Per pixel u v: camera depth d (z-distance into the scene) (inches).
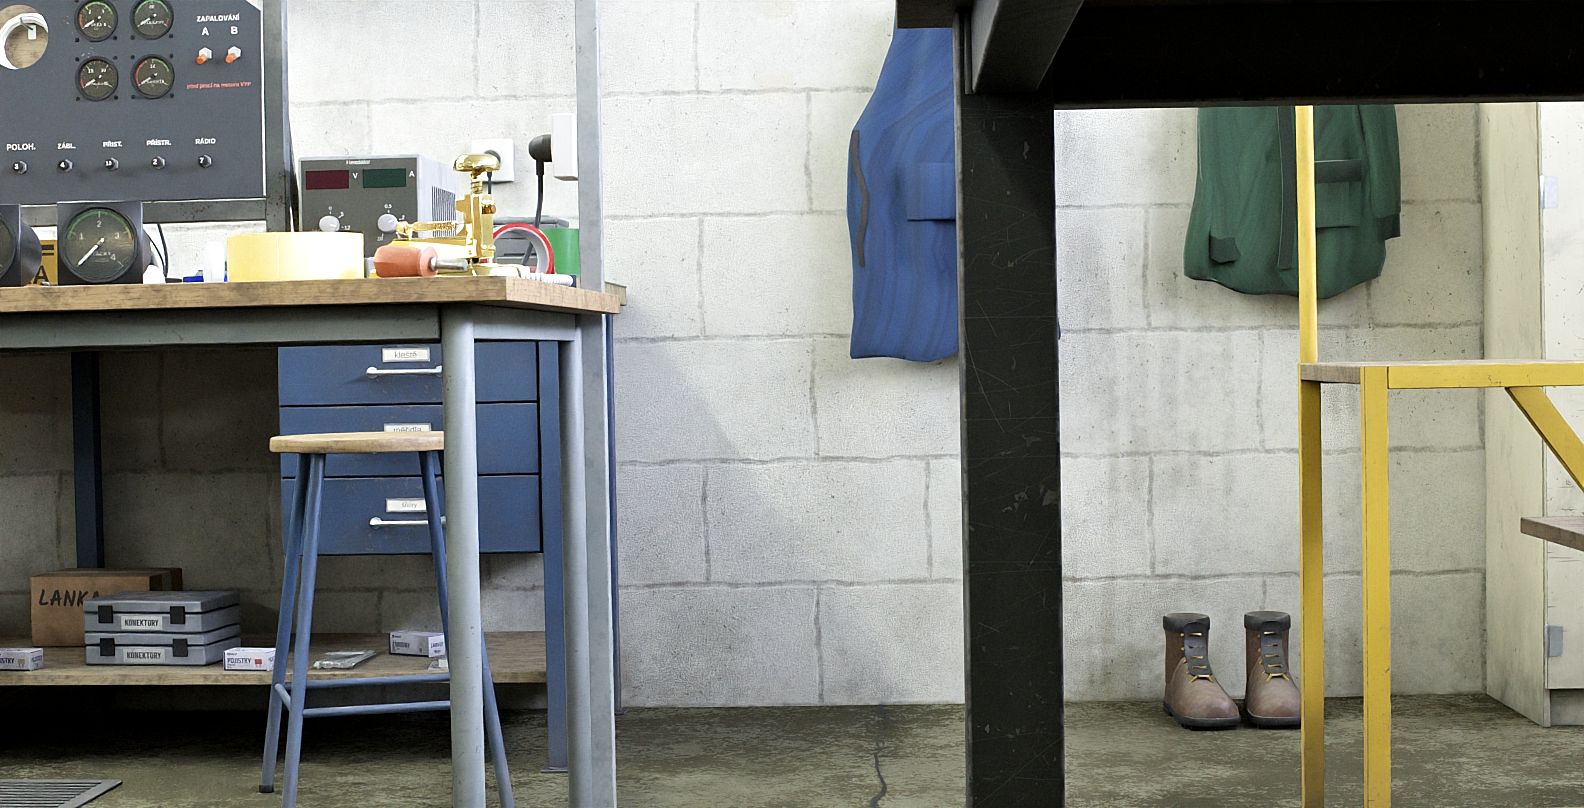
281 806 140.34
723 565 188.12
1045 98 42.45
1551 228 166.68
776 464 187.74
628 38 187.49
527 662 166.57
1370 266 180.84
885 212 183.01
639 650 188.59
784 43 186.93
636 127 187.63
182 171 110.58
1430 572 185.56
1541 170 166.68
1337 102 43.08
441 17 188.14
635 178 187.72
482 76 188.10
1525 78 42.33
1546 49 42.30
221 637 169.77
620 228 187.87
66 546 190.57
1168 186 185.80
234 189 110.49
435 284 87.55
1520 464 173.92
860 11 186.60
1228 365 185.92
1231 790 148.26
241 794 153.10
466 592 89.57
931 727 176.02
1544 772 150.98
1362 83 42.47
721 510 188.03
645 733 175.81
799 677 188.05
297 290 87.79
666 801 148.87
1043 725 42.72
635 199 187.76
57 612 178.92
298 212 114.25
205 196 110.56
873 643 187.72
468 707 89.66
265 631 189.96
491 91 188.09
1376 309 185.27
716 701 188.41
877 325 183.06
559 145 122.09
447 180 115.17
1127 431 186.40
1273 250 180.91
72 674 163.34
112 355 190.02
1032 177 42.50
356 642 179.83
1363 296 185.30
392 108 188.49
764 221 187.33
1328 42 42.48
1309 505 134.11
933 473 187.19
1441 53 42.39
